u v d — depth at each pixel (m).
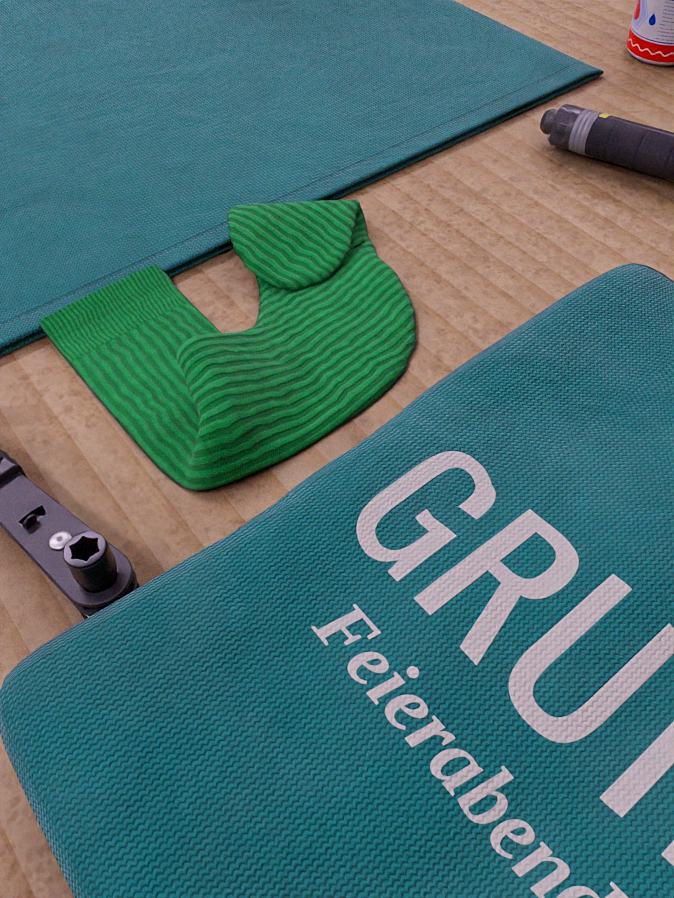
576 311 0.355
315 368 0.383
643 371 0.340
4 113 0.532
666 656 0.262
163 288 0.418
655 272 0.377
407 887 0.223
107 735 0.241
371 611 0.269
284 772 0.239
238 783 0.236
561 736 0.247
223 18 0.616
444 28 0.601
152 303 0.412
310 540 0.283
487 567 0.279
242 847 0.226
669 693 0.256
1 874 0.253
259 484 0.346
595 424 0.321
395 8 0.624
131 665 0.254
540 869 0.226
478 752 0.242
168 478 0.349
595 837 0.230
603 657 0.260
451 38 0.591
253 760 0.241
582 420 0.323
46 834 0.231
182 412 0.366
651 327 0.354
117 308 0.408
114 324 0.403
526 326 0.350
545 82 0.548
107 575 0.282
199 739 0.243
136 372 0.383
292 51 0.582
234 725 0.247
